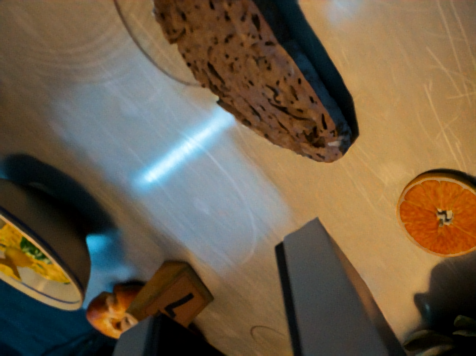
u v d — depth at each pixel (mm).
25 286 489
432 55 202
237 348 559
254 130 255
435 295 330
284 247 56
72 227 421
